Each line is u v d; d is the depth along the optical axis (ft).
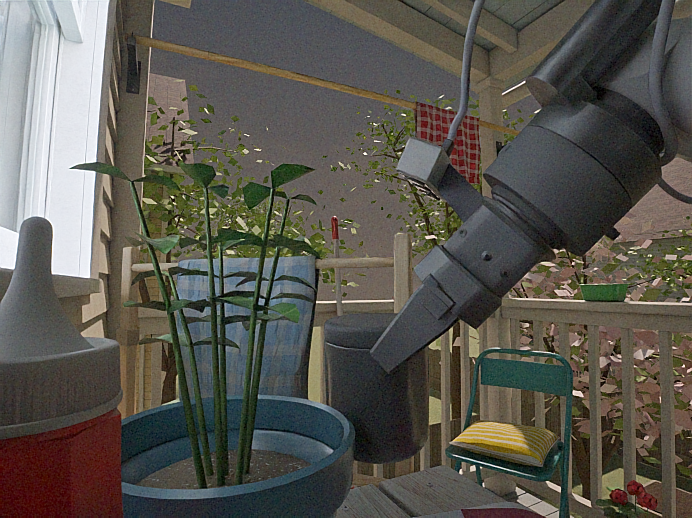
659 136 0.741
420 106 5.338
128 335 2.405
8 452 0.236
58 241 2.558
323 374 5.196
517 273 0.778
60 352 0.278
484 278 0.795
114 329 4.065
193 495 0.474
